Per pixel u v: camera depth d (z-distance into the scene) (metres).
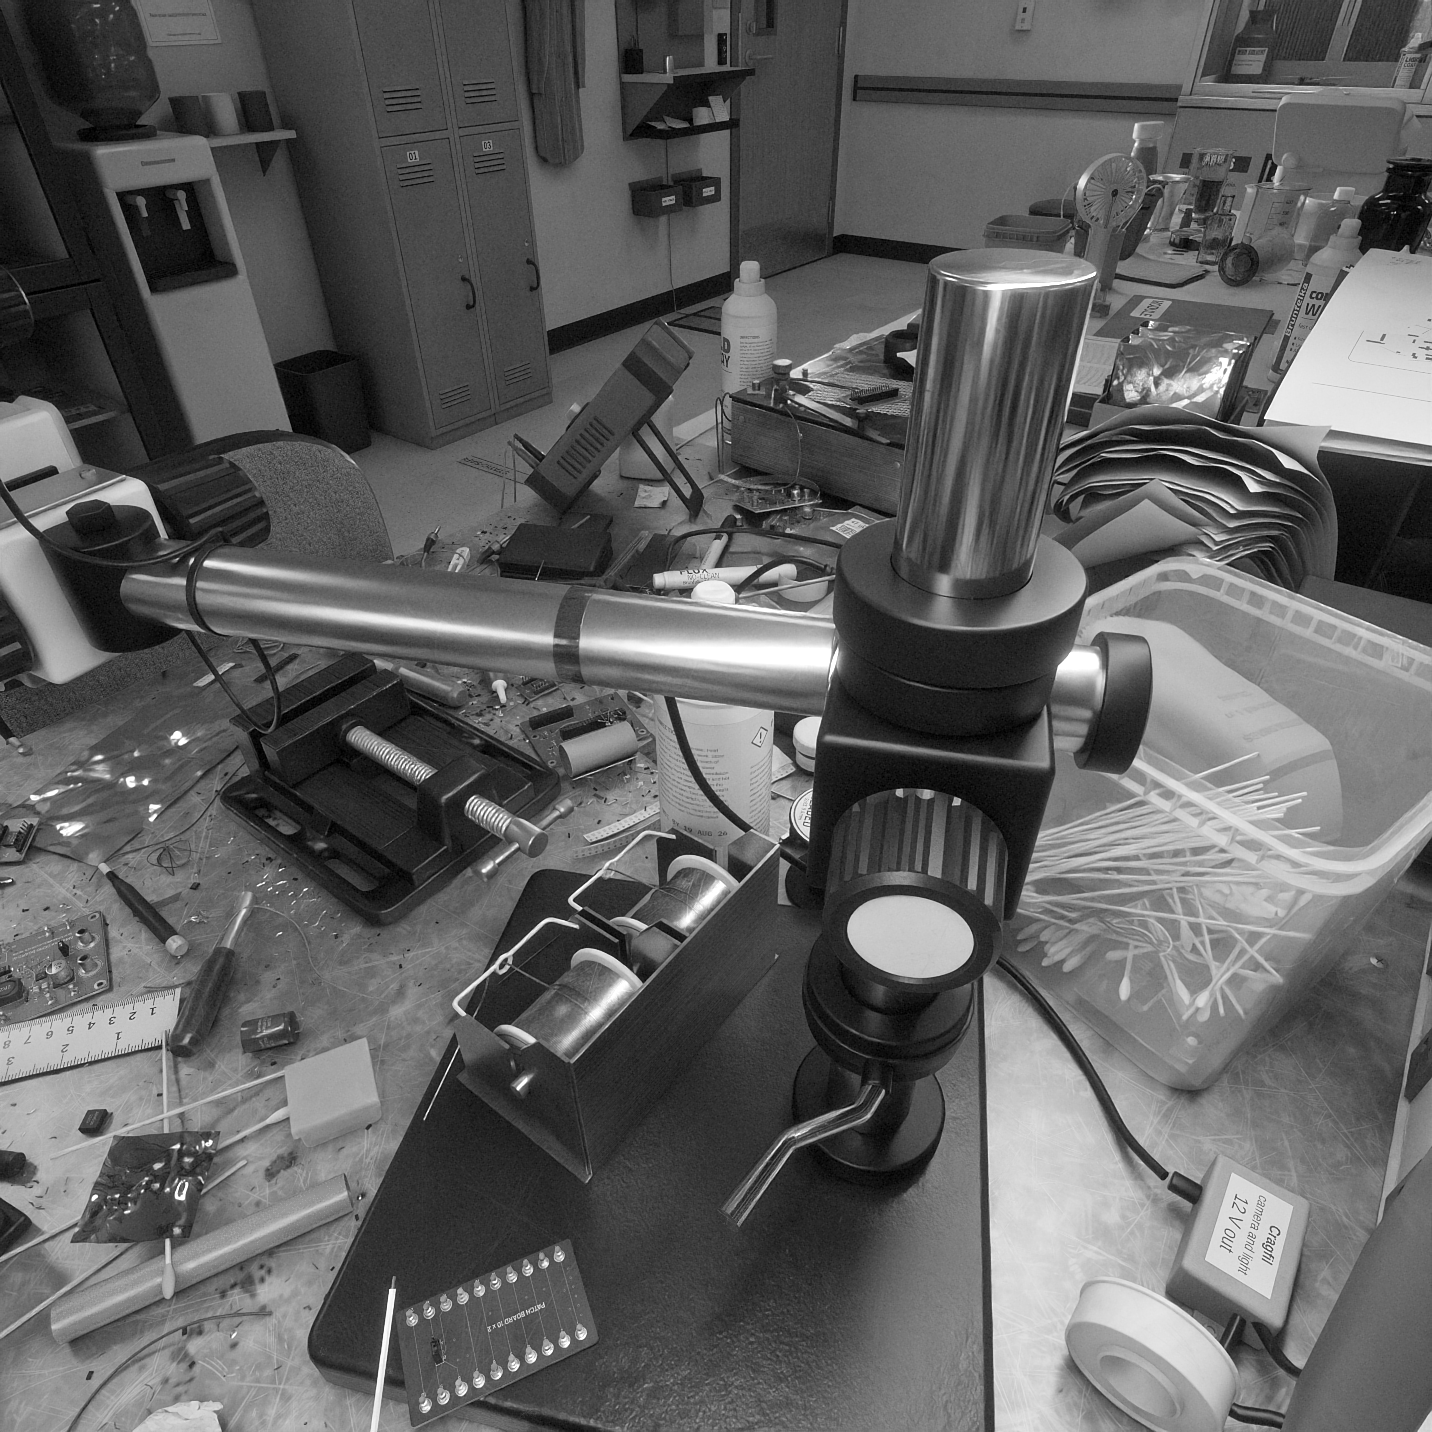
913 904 0.233
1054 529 0.946
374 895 0.550
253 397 2.774
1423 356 0.626
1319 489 0.647
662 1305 0.364
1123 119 4.534
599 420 0.903
